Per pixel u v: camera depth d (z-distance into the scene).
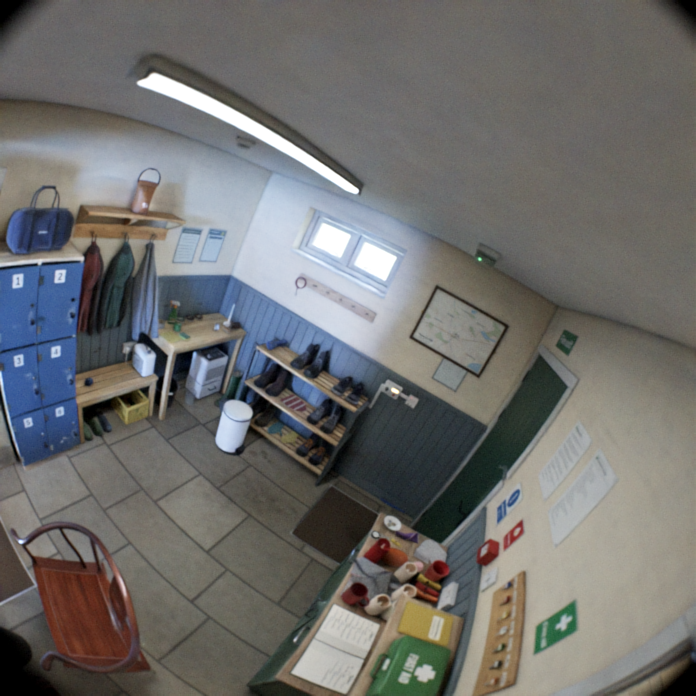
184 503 2.028
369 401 2.888
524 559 0.848
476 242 1.588
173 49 0.335
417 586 1.220
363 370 2.913
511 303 2.383
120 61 0.366
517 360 2.425
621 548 0.440
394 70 0.303
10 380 1.039
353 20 0.210
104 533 1.386
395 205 1.766
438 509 2.397
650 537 0.360
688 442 0.400
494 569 0.966
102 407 2.344
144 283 2.124
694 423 0.404
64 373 1.475
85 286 1.634
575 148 0.262
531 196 0.514
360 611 1.036
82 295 1.668
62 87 0.496
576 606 0.426
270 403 3.194
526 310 2.345
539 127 0.272
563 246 0.692
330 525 2.489
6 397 1.019
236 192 2.707
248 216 3.044
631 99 0.117
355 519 2.665
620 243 0.415
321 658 0.745
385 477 2.996
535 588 0.658
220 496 2.273
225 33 0.277
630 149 0.182
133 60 0.373
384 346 2.818
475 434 2.626
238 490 2.421
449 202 0.985
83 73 0.399
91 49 0.252
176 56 0.372
